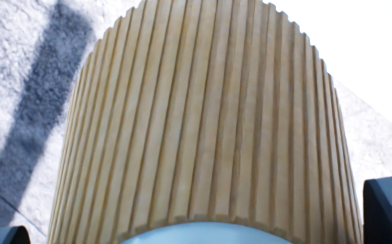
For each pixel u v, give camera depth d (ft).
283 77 0.477
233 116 0.403
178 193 0.340
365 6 0.719
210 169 0.355
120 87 0.472
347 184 0.459
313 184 0.384
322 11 0.745
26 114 5.345
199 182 0.346
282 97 0.449
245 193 0.342
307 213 0.359
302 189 0.370
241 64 0.465
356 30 0.743
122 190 0.365
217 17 0.533
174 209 0.334
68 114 0.602
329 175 0.426
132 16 0.582
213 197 0.340
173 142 0.380
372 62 0.762
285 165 0.379
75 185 0.416
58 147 5.462
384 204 0.331
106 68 0.522
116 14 4.225
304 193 0.375
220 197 0.336
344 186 0.435
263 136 0.395
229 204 0.333
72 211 0.397
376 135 3.989
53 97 5.055
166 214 0.328
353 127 4.022
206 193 0.338
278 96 0.452
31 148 5.637
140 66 0.479
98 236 0.344
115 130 0.422
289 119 0.438
